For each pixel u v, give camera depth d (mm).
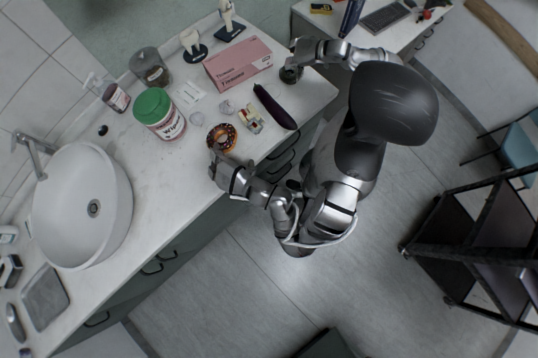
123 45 604
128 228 573
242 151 666
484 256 644
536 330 526
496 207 810
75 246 572
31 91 446
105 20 490
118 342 1079
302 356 1141
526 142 1097
